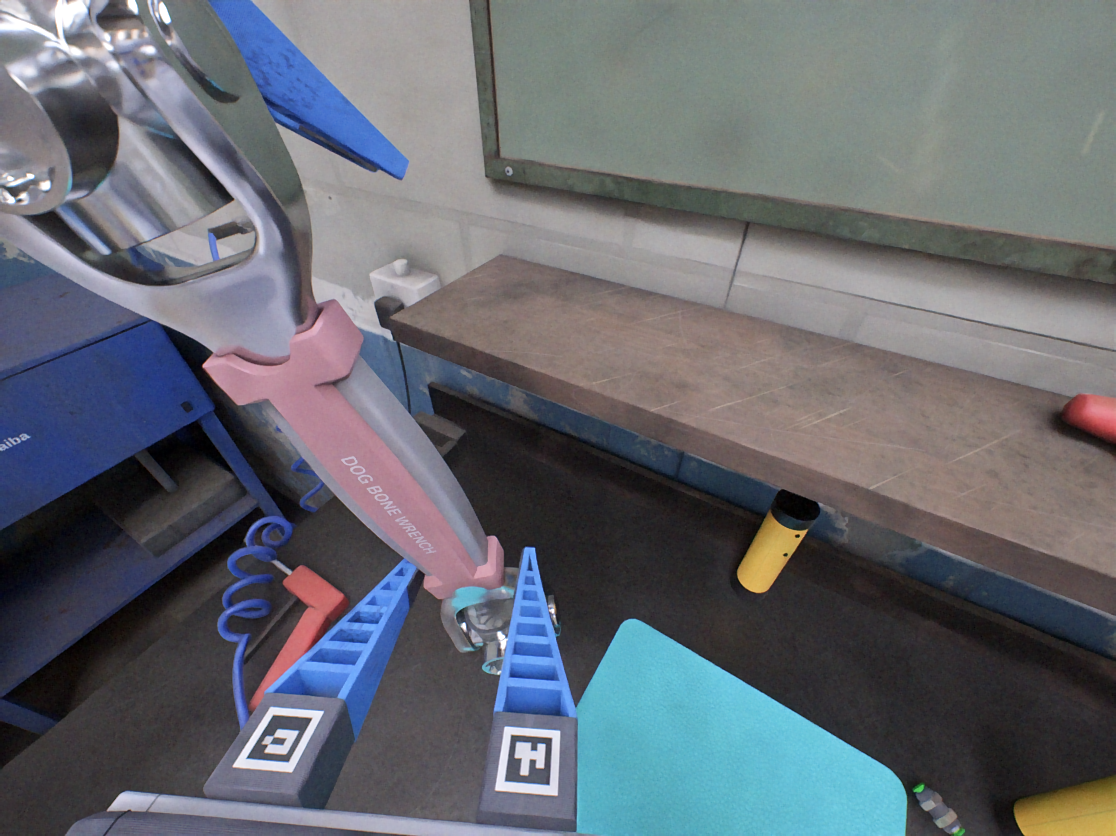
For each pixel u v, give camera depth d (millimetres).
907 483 255
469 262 536
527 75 365
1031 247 271
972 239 282
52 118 56
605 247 434
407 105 455
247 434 1495
